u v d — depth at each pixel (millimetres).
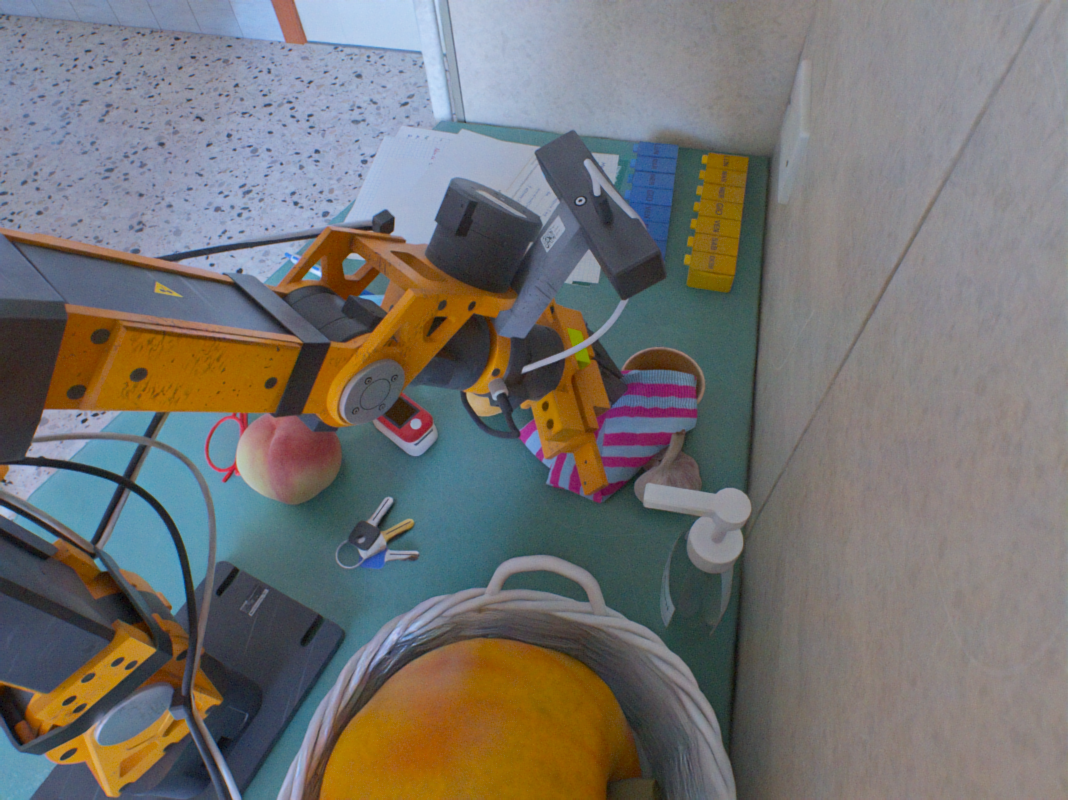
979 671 191
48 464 341
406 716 347
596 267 751
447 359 430
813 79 631
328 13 2154
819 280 470
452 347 442
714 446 631
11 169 1949
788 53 744
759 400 636
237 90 2122
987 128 243
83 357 249
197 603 556
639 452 583
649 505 409
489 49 813
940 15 313
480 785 313
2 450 238
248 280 357
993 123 239
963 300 240
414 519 601
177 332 268
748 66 765
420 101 2067
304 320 348
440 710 342
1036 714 163
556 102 853
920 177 304
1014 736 170
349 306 374
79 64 2222
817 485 389
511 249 419
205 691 432
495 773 317
